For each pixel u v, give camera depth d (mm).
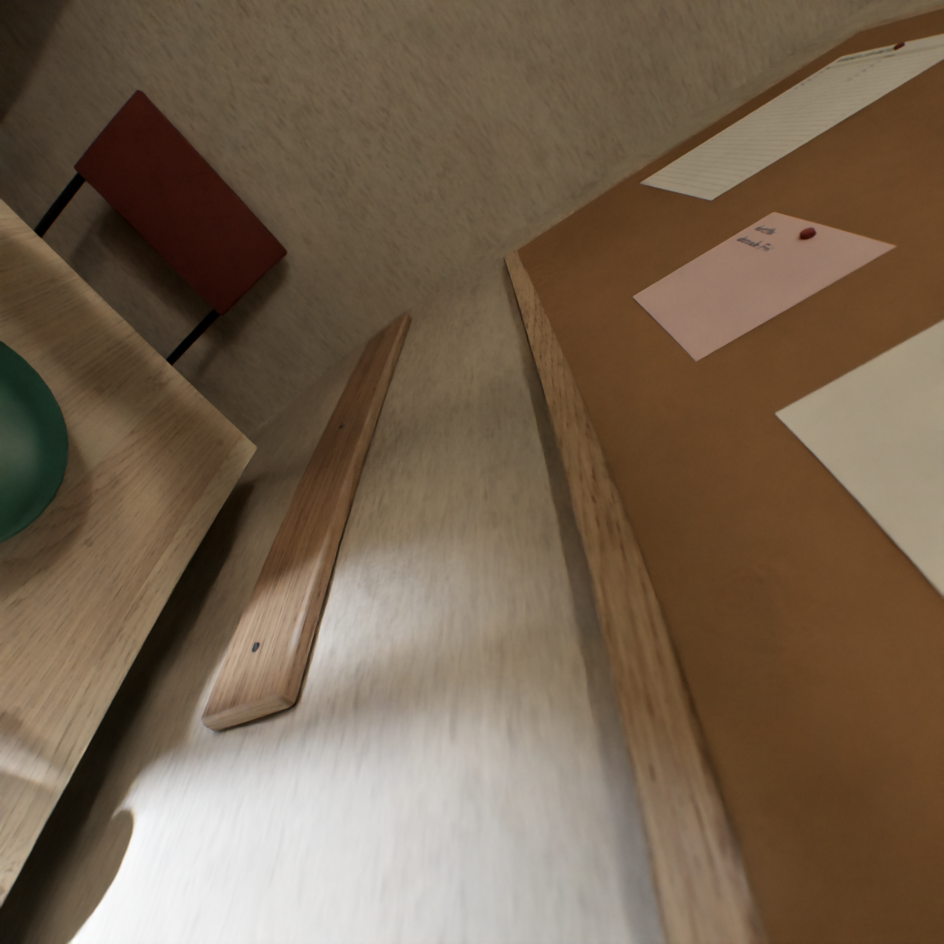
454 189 802
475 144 755
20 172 754
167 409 545
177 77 679
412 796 179
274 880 185
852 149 281
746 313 236
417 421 467
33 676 305
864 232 216
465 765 176
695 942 88
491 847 146
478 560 264
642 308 313
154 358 561
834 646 113
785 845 91
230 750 278
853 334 179
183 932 191
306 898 170
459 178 790
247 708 272
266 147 754
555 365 336
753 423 185
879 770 89
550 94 703
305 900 169
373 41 659
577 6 623
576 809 139
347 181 793
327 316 949
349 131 743
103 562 396
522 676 192
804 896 82
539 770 157
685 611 151
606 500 213
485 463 332
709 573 154
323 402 812
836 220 239
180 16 626
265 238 812
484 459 336
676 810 111
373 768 202
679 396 228
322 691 265
